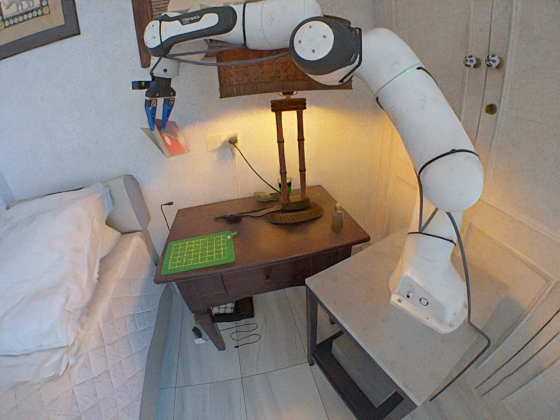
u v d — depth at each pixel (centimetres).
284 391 75.6
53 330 39.2
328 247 70.0
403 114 34.7
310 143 106.2
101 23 60.3
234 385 78.1
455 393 63.8
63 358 35.4
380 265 62.0
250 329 103.4
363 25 85.2
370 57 33.4
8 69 54.2
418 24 62.6
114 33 63.7
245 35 39.6
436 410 60.3
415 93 32.0
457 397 62.2
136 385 54.4
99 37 62.5
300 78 57.7
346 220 82.8
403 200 96.6
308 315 66.5
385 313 47.6
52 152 74.8
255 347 94.4
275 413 67.9
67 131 73.7
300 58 33.2
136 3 59.0
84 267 53.4
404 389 32.3
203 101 86.0
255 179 107.6
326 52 31.3
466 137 30.2
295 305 115.6
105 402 39.9
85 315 48.6
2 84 55.5
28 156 71.4
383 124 98.2
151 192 96.9
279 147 75.5
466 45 48.7
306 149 107.1
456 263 58.1
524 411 39.8
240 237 77.8
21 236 44.3
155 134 64.2
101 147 81.5
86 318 48.2
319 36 30.1
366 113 105.7
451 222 35.7
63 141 74.7
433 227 40.1
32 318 36.7
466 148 29.0
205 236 78.8
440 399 63.4
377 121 104.5
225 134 93.6
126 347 57.2
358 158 116.2
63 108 69.2
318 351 77.7
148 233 102.3
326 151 110.0
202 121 89.6
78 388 33.9
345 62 33.3
